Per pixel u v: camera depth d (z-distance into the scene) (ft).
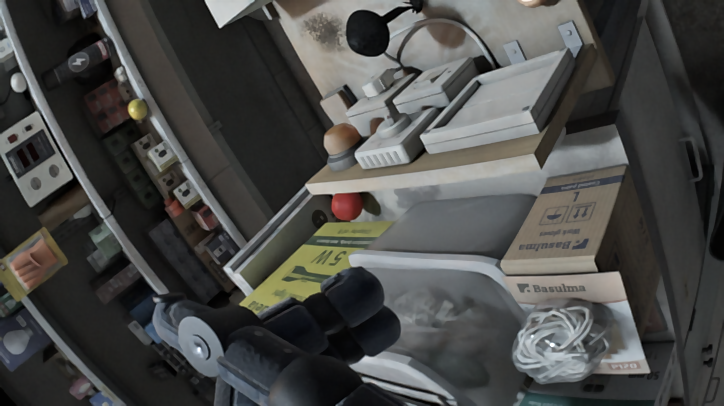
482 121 1.450
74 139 4.692
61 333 3.378
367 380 1.522
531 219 1.793
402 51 2.371
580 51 1.761
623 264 1.523
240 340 0.289
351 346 0.417
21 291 2.583
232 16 2.341
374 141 1.805
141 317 3.918
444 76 1.953
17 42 3.502
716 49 3.575
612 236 1.491
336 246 2.888
